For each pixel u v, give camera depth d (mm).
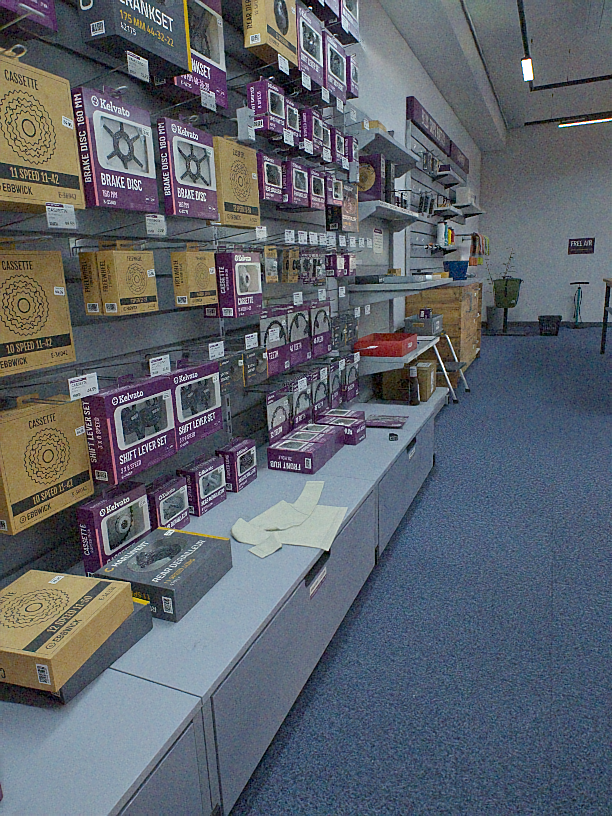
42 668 840
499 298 7455
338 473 1866
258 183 1738
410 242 4408
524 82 5934
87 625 913
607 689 1306
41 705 901
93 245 1249
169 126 1295
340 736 1206
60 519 1295
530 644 1470
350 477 1826
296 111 1902
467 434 3291
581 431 3257
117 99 1155
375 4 3366
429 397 3616
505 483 2542
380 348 3091
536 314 8431
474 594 1702
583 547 1951
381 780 1099
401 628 1557
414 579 1797
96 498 1261
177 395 1415
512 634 1512
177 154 1328
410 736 1199
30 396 1102
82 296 1315
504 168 8135
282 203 1890
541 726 1210
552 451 2939
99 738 832
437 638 1509
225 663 981
